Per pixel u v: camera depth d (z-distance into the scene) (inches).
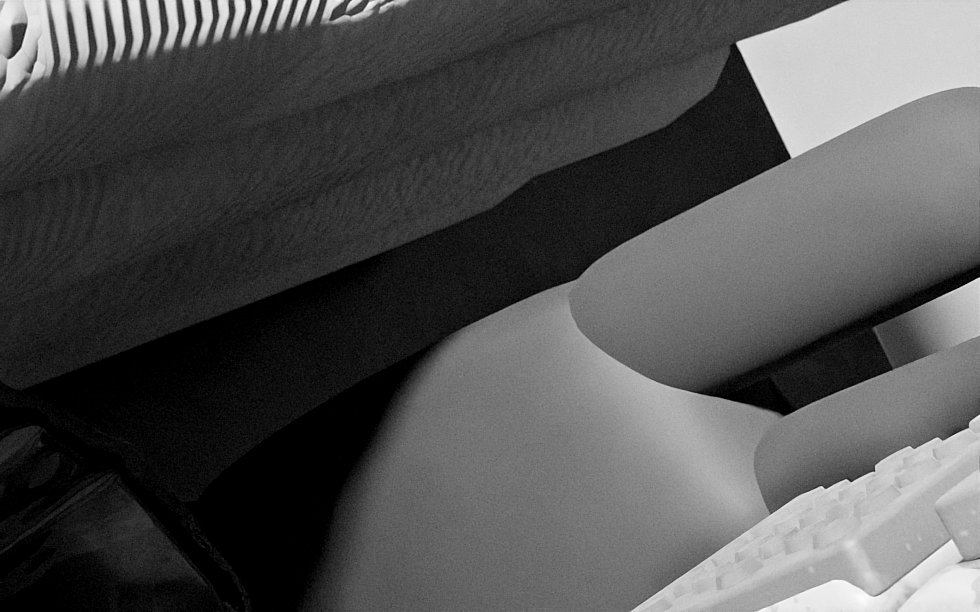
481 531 12.10
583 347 11.53
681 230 11.15
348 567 12.81
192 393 18.97
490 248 21.77
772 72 57.26
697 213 11.15
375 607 12.74
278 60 9.74
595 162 23.11
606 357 11.48
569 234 22.56
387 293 20.73
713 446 11.38
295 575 13.14
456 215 19.70
